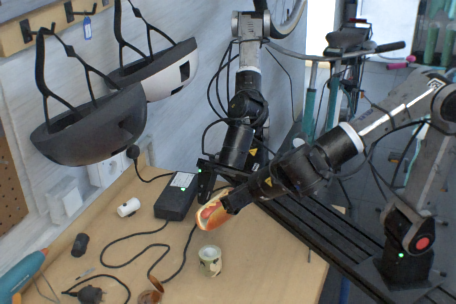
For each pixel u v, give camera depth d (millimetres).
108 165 1261
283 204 1236
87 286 1043
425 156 874
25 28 958
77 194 1171
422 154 881
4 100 971
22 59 997
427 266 968
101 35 1225
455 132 826
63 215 1145
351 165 3017
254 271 1101
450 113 774
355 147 776
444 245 2386
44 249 1013
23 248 1092
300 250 1150
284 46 2821
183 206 1251
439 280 990
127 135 951
